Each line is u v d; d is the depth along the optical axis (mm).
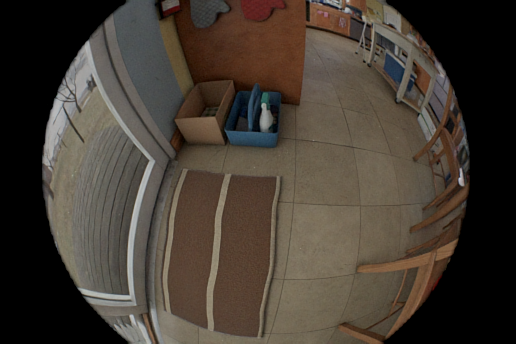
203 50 607
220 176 700
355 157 709
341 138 766
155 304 407
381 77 1195
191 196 666
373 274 431
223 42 568
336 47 1567
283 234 582
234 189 669
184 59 643
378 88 1040
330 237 556
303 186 665
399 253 437
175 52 543
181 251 557
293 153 740
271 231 582
